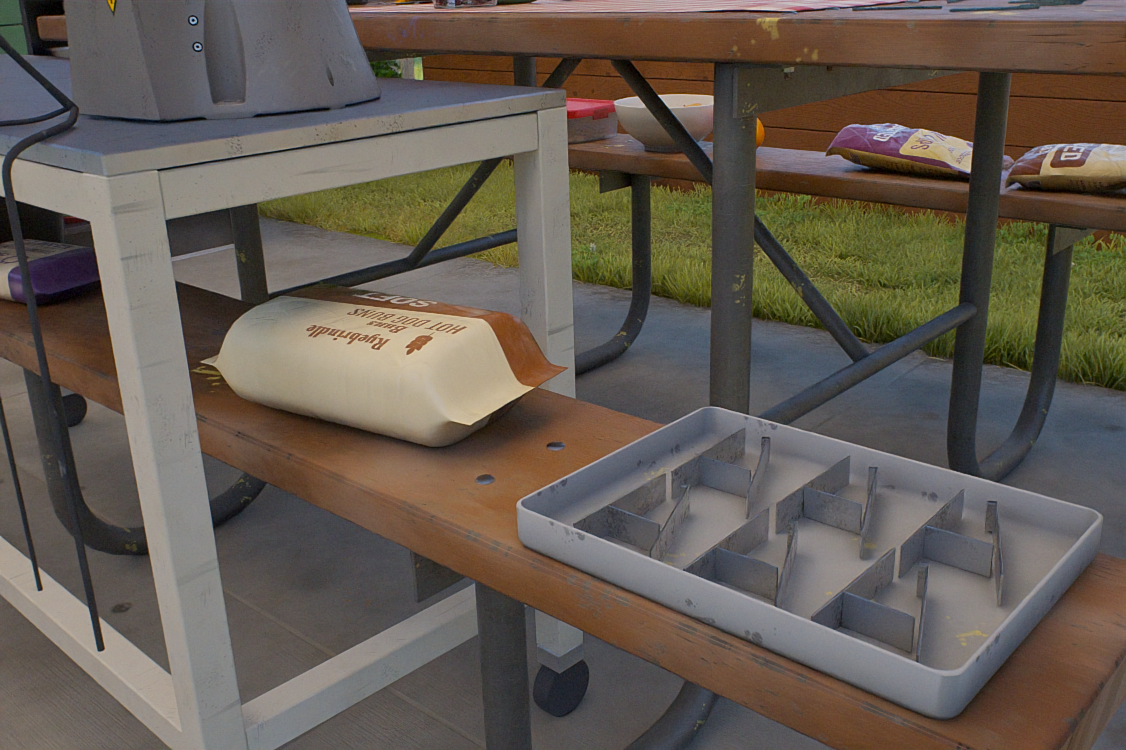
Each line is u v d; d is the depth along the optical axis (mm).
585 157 2307
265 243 3606
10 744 1257
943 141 1938
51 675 1381
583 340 2561
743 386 1128
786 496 779
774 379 2282
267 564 1628
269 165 843
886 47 881
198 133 830
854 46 899
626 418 930
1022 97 3205
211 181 811
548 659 1245
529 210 1074
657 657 656
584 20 1078
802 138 3717
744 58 970
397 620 1476
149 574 1611
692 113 2172
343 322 910
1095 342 2290
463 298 2923
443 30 1210
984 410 2091
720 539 723
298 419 951
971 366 1607
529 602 724
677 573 636
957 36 842
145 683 1008
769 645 604
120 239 769
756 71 1020
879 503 764
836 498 726
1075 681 575
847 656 570
